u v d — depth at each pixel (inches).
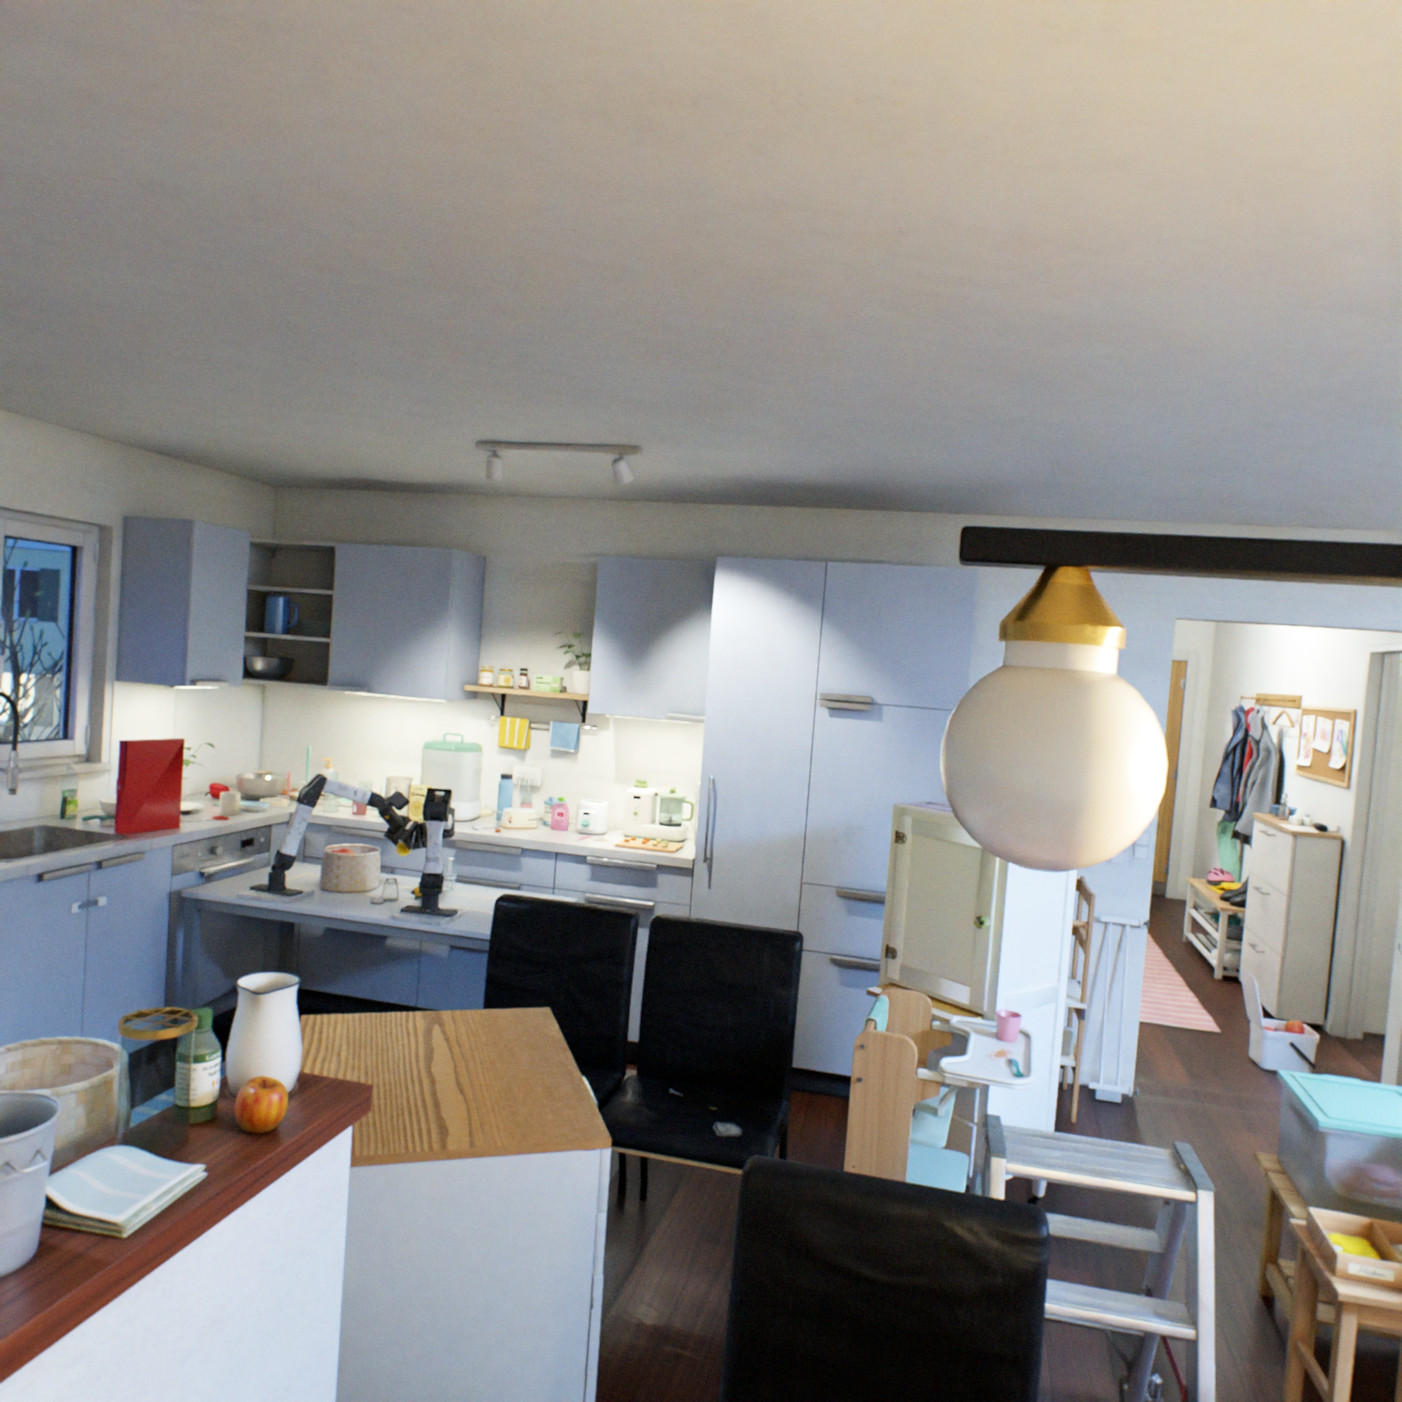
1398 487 136.23
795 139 57.85
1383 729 215.52
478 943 147.97
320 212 72.76
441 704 207.63
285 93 56.95
